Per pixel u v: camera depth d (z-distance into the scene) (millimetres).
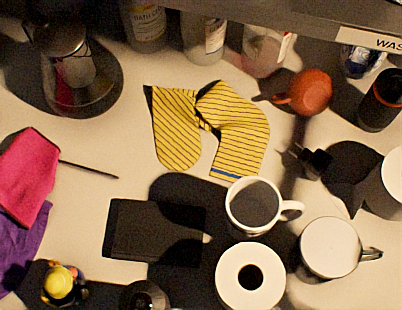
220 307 807
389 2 470
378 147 900
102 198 870
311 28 481
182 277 823
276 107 928
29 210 847
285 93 908
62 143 906
